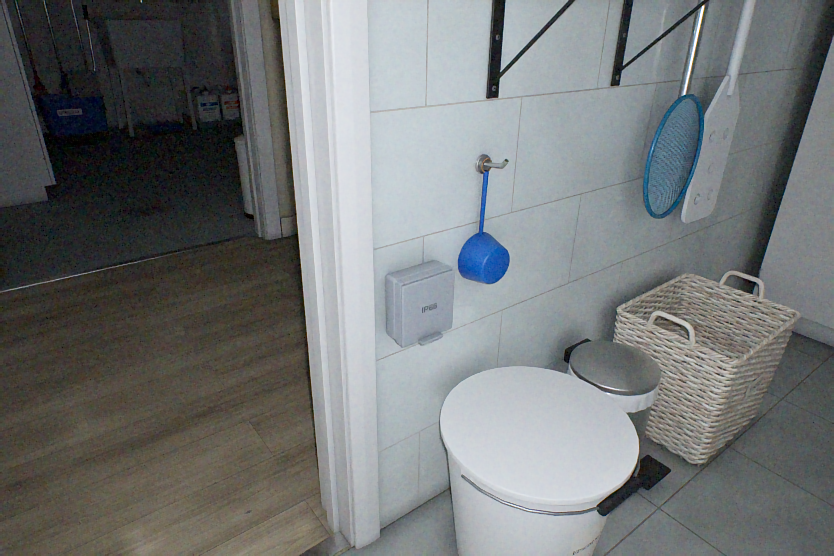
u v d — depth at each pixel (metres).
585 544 0.866
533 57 0.877
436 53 0.761
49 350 1.626
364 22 0.665
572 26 0.906
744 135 1.443
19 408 1.387
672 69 1.129
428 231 0.871
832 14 1.512
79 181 3.241
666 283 1.404
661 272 1.429
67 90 4.228
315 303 0.848
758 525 1.094
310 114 0.726
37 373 1.522
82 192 3.046
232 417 1.367
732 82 1.210
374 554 1.024
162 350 1.633
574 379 1.023
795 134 1.653
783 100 1.515
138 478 1.184
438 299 0.867
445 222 0.887
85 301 1.903
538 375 1.033
